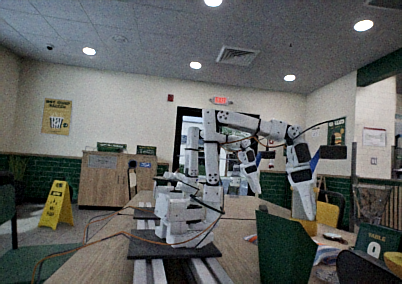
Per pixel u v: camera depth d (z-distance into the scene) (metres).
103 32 3.578
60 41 3.968
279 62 4.157
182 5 2.840
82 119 4.953
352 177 4.117
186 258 0.419
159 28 3.362
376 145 4.201
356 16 2.835
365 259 0.358
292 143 0.444
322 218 1.332
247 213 1.028
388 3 2.589
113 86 5.082
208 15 2.993
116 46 3.990
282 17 2.932
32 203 4.631
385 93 4.291
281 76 4.770
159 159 5.149
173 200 0.466
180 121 5.359
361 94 4.217
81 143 4.925
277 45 3.596
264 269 0.400
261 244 0.408
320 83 4.995
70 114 4.919
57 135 4.857
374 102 4.248
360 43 3.397
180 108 5.307
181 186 0.708
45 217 3.170
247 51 3.761
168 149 5.189
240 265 0.475
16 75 4.742
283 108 5.645
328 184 4.708
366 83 4.055
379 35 3.186
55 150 4.844
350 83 4.351
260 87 5.494
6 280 0.933
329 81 4.854
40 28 3.617
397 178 4.523
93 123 4.982
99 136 4.986
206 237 0.439
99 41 3.862
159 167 5.132
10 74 4.577
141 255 0.369
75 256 0.463
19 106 4.788
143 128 5.131
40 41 4.029
